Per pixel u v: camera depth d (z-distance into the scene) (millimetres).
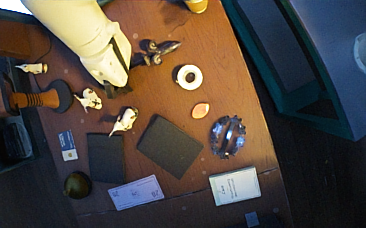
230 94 439
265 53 1064
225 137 448
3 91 315
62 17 199
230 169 451
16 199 1814
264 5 1014
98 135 492
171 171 463
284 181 1297
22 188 1772
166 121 456
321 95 1051
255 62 1153
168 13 451
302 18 475
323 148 1232
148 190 491
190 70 442
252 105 432
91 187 520
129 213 508
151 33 463
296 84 1015
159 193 486
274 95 1146
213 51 440
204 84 448
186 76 455
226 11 1162
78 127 518
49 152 1649
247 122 437
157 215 493
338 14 452
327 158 1229
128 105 486
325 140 1226
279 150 1292
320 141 1233
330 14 457
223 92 442
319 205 1256
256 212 446
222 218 462
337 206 1228
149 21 462
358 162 1182
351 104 464
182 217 481
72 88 513
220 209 461
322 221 1255
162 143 461
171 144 457
